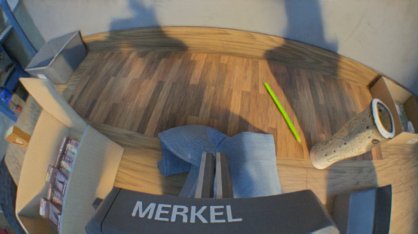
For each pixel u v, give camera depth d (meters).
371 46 0.268
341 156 0.197
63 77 0.404
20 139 0.215
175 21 0.391
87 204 0.178
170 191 0.262
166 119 0.340
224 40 0.418
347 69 0.372
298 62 0.420
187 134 0.168
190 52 0.456
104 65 0.454
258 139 0.278
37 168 0.194
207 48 0.455
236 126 0.327
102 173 0.226
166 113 0.348
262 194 0.185
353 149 0.162
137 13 0.373
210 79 0.395
